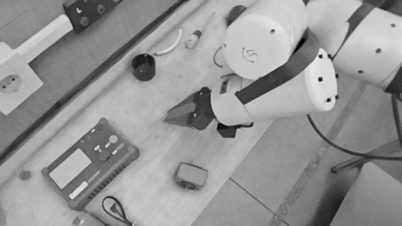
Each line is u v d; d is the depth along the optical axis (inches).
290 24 12.28
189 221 22.30
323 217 53.24
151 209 22.80
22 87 15.50
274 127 61.82
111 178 22.96
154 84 27.98
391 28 12.21
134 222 21.62
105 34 20.81
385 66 12.79
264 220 53.48
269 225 53.03
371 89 65.42
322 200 54.65
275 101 14.36
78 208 21.47
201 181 21.21
